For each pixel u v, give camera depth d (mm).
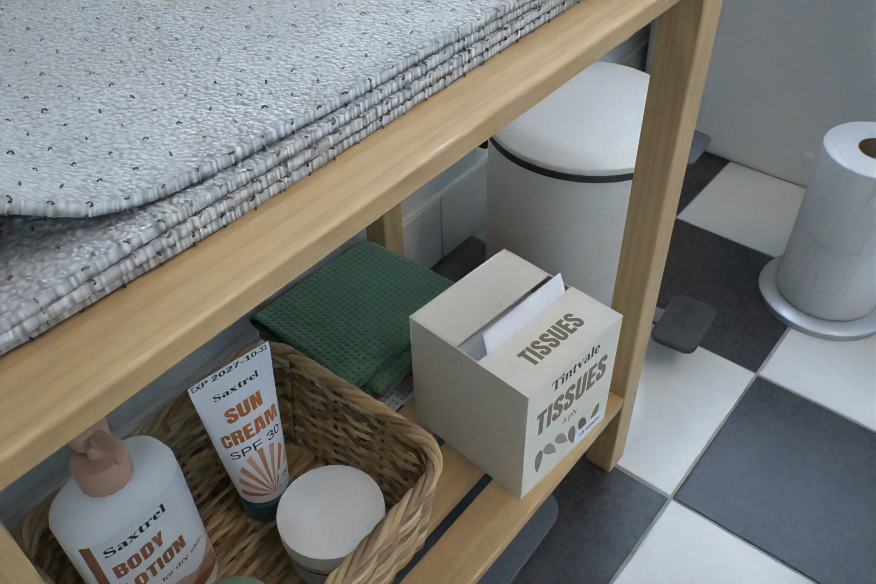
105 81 329
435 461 548
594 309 628
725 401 865
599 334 609
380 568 550
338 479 590
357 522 564
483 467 668
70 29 363
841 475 794
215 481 647
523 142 754
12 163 267
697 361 908
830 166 833
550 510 745
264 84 324
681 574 723
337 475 593
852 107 1024
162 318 258
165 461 499
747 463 807
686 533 753
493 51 380
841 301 910
